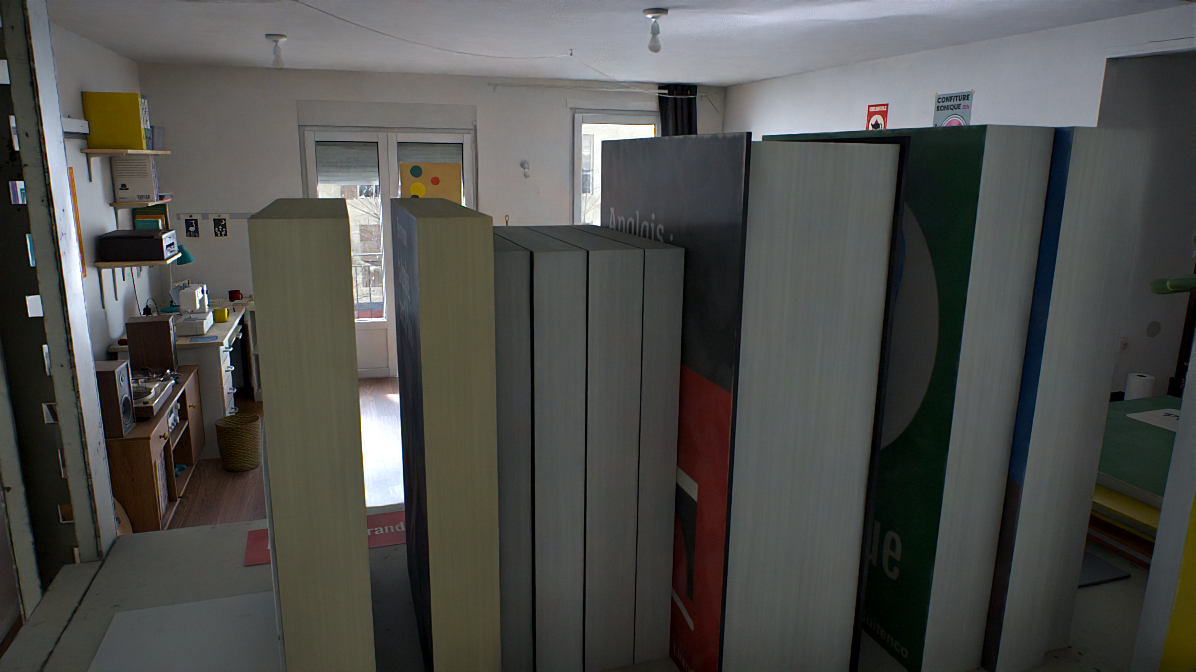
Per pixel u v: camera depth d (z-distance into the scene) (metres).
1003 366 0.322
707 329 0.306
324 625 0.288
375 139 6.259
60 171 0.412
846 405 0.309
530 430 0.320
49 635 0.372
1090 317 0.320
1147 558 0.447
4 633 3.011
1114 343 0.338
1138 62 3.621
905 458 0.348
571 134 6.755
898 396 0.350
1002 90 4.120
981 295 0.310
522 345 0.311
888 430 0.358
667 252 0.318
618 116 6.825
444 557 0.294
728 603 0.313
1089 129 0.298
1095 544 0.474
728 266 0.286
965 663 0.353
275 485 0.272
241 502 4.236
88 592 0.409
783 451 0.305
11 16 0.377
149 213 5.311
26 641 0.367
